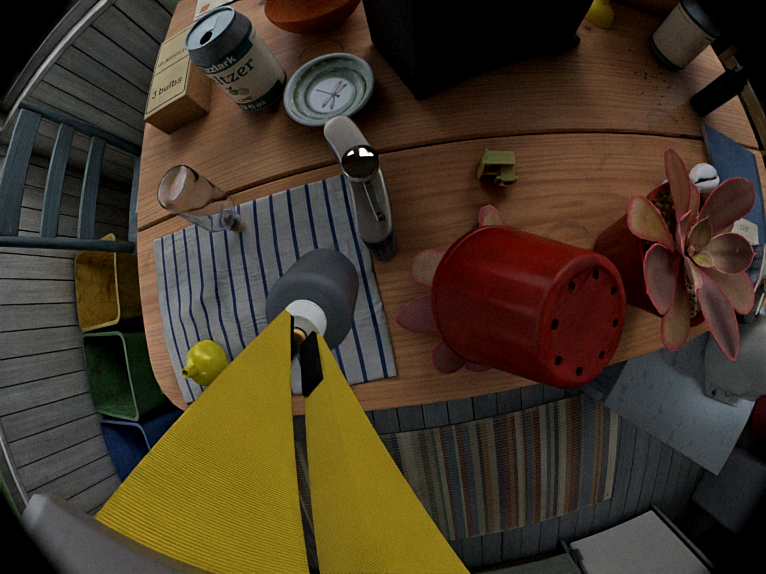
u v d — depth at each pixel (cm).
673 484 86.5
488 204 26.4
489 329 16.1
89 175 50.0
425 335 27.2
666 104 23.0
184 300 30.2
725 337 11.7
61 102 41.1
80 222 49.0
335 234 28.0
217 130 29.8
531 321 13.2
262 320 29.0
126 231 101.1
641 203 15.1
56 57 27.5
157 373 31.2
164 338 30.9
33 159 50.4
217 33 17.1
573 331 13.4
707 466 32.1
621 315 14.1
